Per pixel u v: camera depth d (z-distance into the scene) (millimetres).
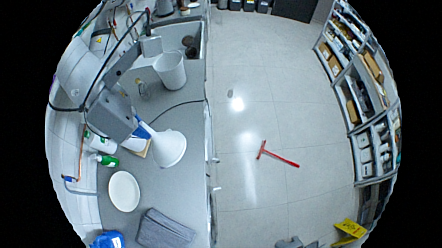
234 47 2104
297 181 1466
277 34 2302
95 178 580
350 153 1570
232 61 1993
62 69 74
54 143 267
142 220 500
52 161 225
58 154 295
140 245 487
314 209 1349
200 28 1139
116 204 535
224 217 1342
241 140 1612
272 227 1301
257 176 1487
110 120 157
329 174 1484
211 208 803
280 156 1559
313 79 1952
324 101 1825
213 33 2233
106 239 370
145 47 142
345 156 1557
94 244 256
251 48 2109
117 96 195
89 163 550
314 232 1245
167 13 1034
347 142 1624
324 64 1982
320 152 1577
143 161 632
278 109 1750
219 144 1593
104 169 605
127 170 613
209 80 1868
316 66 2063
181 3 1065
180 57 658
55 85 150
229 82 1863
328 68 1918
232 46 2111
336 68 1759
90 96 142
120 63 158
